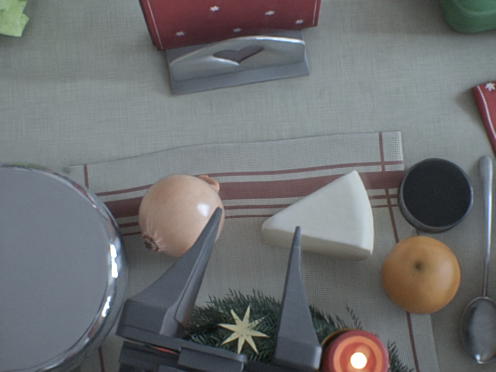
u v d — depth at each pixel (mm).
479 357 852
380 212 888
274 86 921
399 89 918
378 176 896
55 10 942
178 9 837
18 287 806
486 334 861
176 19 858
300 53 897
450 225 864
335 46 930
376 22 935
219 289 873
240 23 892
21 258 811
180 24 871
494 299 870
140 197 895
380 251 879
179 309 454
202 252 486
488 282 873
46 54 932
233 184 896
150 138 910
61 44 934
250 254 880
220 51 926
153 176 899
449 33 931
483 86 908
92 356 860
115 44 933
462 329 857
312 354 413
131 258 881
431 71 922
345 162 900
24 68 928
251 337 811
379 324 864
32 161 906
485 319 864
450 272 814
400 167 898
